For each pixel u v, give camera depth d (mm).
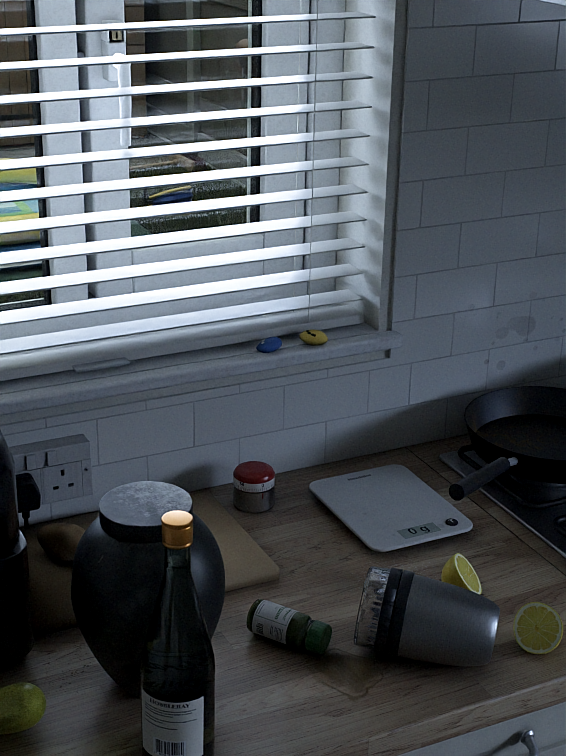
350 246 1949
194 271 1989
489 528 1854
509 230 2021
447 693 1497
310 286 2078
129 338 1887
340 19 1793
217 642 1583
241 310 1928
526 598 1686
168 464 1905
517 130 1956
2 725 1384
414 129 1875
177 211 1802
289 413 1967
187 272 1985
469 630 1495
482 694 1497
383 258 1945
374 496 1899
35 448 1775
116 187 1752
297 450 2000
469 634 1495
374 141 1909
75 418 1808
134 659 1404
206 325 2002
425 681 1518
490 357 2102
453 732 1478
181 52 1756
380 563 1760
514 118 1945
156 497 1429
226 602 1665
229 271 2016
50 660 1544
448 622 1497
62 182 1830
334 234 2062
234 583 1686
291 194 1896
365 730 1433
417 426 2089
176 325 1866
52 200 1833
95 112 1825
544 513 1885
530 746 1579
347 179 2005
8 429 1769
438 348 2047
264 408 1943
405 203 1916
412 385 2052
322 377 1969
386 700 1483
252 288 1894
